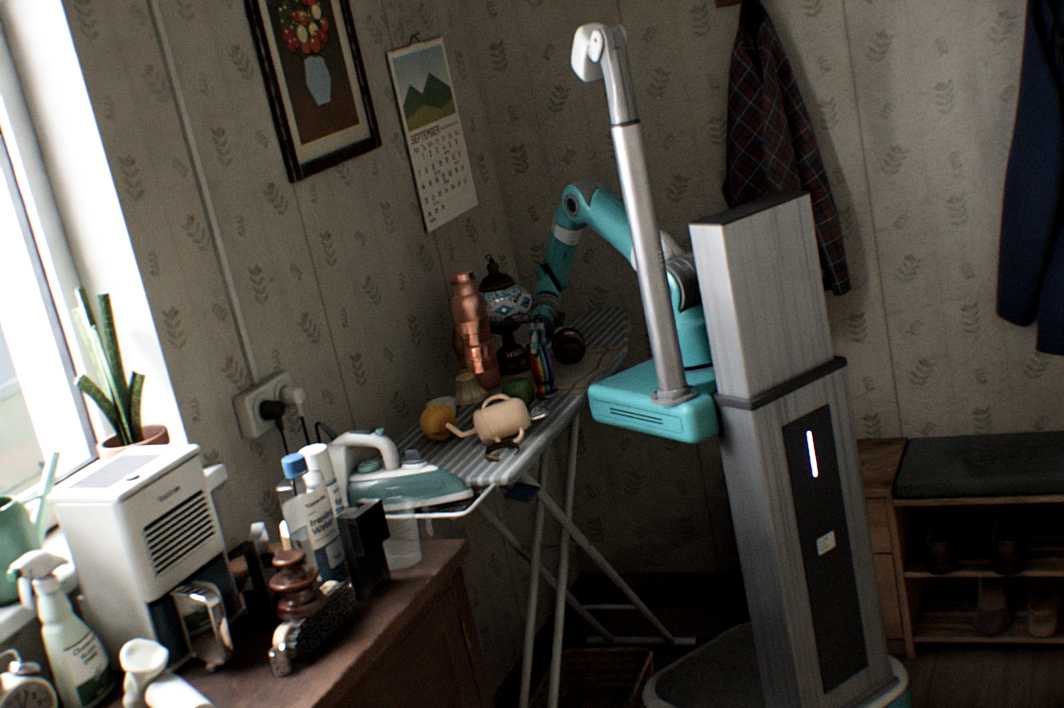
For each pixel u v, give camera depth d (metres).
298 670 1.919
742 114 3.198
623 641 3.553
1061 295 2.977
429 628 2.149
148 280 2.278
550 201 3.534
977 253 3.186
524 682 2.960
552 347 3.114
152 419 2.350
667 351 2.440
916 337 3.304
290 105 2.688
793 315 2.453
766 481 2.436
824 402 2.505
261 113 2.613
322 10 2.823
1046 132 2.867
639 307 3.541
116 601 1.965
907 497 3.112
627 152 2.342
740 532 2.532
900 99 3.135
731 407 2.437
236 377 2.479
